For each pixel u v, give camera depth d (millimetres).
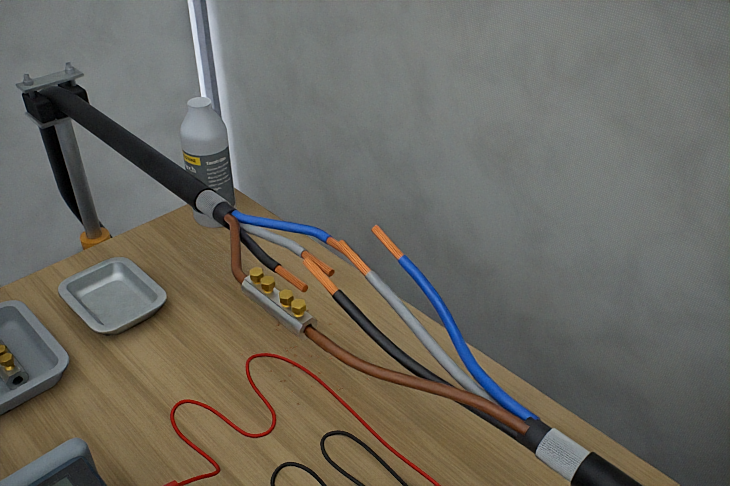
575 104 915
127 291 906
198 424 742
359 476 693
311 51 1275
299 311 635
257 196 1660
